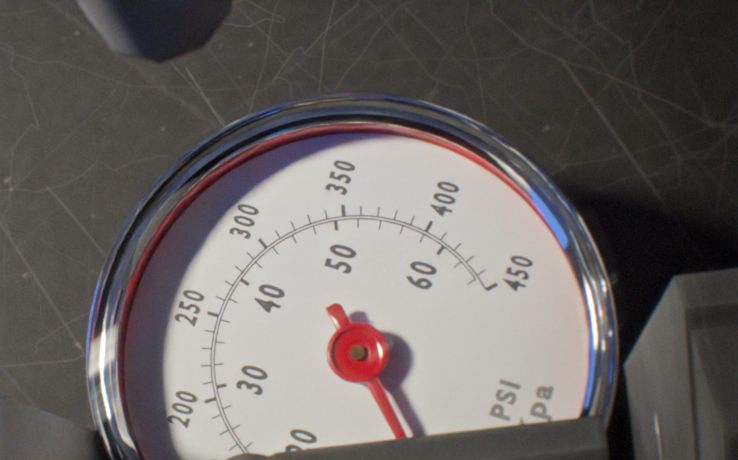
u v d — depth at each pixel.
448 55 0.274
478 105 0.271
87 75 0.281
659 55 0.269
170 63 0.280
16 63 0.283
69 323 0.272
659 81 0.268
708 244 0.261
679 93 0.267
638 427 0.219
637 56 0.270
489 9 0.275
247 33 0.279
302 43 0.278
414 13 0.276
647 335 0.193
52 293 0.274
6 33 0.285
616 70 0.270
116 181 0.276
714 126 0.265
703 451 0.161
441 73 0.273
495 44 0.273
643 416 0.211
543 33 0.273
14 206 0.278
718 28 0.269
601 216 0.265
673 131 0.266
